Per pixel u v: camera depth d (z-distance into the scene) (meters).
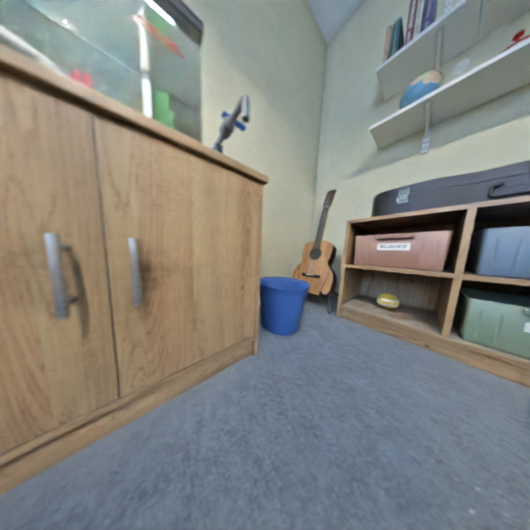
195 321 0.382
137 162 0.274
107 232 0.259
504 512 0.225
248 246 0.465
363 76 1.049
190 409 0.355
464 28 0.638
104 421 0.296
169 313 0.340
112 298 0.274
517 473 0.266
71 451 0.270
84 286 0.249
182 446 0.289
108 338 0.277
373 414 0.357
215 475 0.253
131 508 0.219
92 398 0.272
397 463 0.274
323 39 1.202
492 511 0.226
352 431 0.322
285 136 1.052
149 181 0.288
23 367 0.219
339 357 0.548
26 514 0.211
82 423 0.267
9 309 0.206
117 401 0.296
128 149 0.264
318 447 0.293
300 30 1.026
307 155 1.246
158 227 0.307
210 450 0.284
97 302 0.261
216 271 0.404
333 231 1.274
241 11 0.748
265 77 0.886
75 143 0.226
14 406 0.218
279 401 0.381
